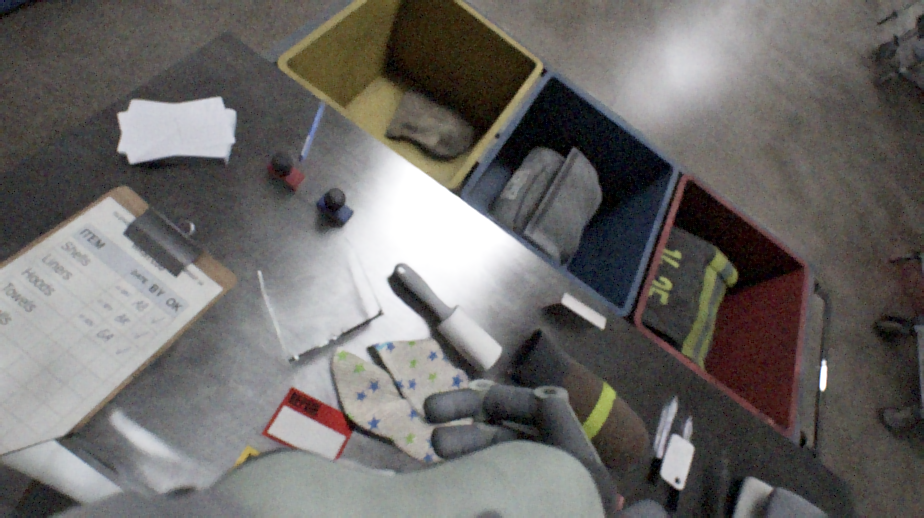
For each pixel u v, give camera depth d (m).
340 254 0.624
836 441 1.914
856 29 3.844
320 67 0.966
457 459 0.103
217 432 0.496
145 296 0.520
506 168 1.358
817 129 2.924
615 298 0.929
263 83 0.689
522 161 1.392
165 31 1.592
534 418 0.175
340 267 0.617
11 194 0.518
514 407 0.180
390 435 0.547
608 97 2.307
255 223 0.601
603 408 0.604
